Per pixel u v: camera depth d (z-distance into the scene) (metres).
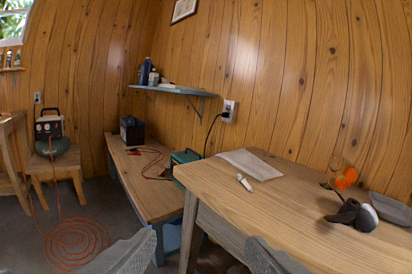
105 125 1.490
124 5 1.197
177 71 1.193
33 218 0.616
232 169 0.467
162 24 1.396
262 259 0.066
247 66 0.722
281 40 0.570
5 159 0.467
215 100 0.904
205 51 0.938
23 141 0.802
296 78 0.549
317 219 0.246
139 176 0.839
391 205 0.211
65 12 0.816
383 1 0.169
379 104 0.304
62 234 0.658
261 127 0.694
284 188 0.376
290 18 0.514
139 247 0.068
